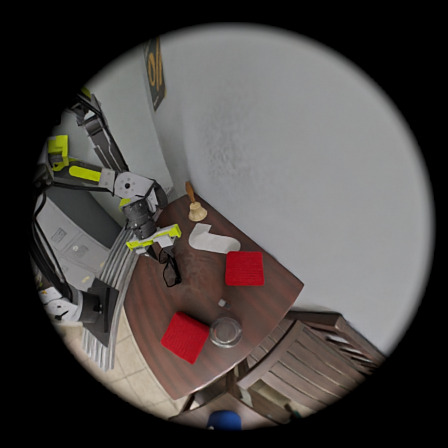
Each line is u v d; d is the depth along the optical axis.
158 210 0.440
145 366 0.332
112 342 0.093
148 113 0.425
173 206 0.479
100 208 0.521
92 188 0.110
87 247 0.329
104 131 0.110
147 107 0.385
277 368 0.265
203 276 0.277
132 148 0.523
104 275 0.205
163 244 0.246
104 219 0.540
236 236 0.364
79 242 0.275
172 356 0.128
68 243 0.209
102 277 0.196
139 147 0.560
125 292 0.212
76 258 0.267
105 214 0.575
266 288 0.252
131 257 0.268
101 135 0.112
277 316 0.201
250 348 0.154
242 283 0.237
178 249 0.331
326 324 0.175
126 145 0.473
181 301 0.228
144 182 0.173
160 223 0.408
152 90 0.226
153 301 0.217
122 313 0.642
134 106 0.317
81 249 0.293
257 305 0.225
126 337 0.479
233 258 0.276
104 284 0.179
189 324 0.168
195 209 0.386
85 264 0.332
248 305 0.226
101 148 0.135
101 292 0.151
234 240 0.351
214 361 0.132
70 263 0.228
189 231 0.380
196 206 0.386
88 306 0.090
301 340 0.357
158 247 0.333
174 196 1.116
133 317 0.173
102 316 0.111
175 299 0.229
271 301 0.228
